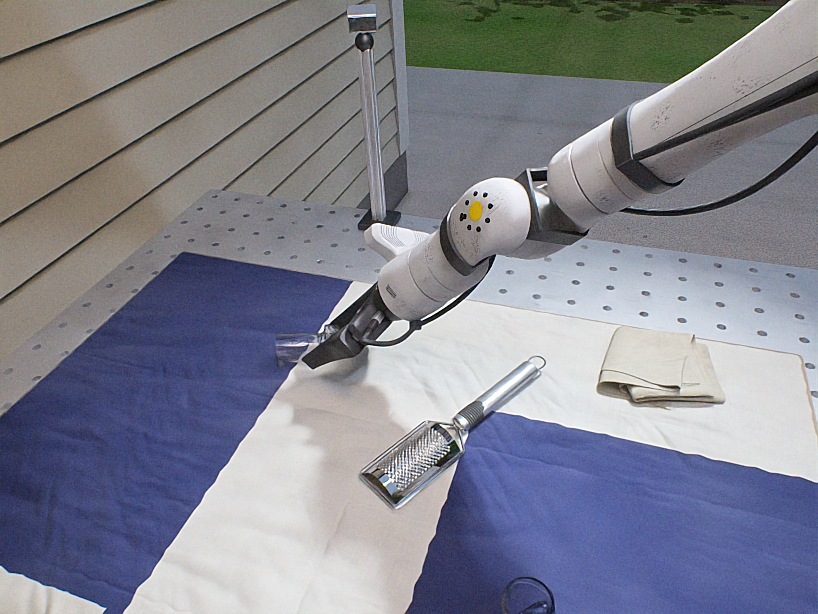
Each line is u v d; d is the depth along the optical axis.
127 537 0.641
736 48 0.408
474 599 0.574
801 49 0.378
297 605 0.578
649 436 0.711
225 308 0.936
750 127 0.415
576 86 3.770
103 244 1.208
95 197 1.168
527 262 0.994
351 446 0.720
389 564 0.605
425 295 0.662
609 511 0.639
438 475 0.675
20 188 1.017
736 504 0.638
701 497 0.646
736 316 0.868
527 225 0.562
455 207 0.607
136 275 1.018
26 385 0.827
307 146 1.885
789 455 0.682
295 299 0.945
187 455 0.721
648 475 0.670
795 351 0.809
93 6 1.086
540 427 0.729
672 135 0.449
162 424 0.760
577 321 0.874
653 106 0.460
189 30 1.321
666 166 0.466
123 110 1.195
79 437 0.750
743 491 0.649
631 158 0.464
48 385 0.824
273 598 0.584
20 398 0.807
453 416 0.748
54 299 1.120
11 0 0.952
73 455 0.729
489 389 0.756
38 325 1.095
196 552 0.624
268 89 1.638
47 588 0.602
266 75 1.624
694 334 0.843
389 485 0.653
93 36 1.105
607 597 0.570
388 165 2.536
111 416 0.775
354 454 0.711
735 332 0.842
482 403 0.737
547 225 0.579
